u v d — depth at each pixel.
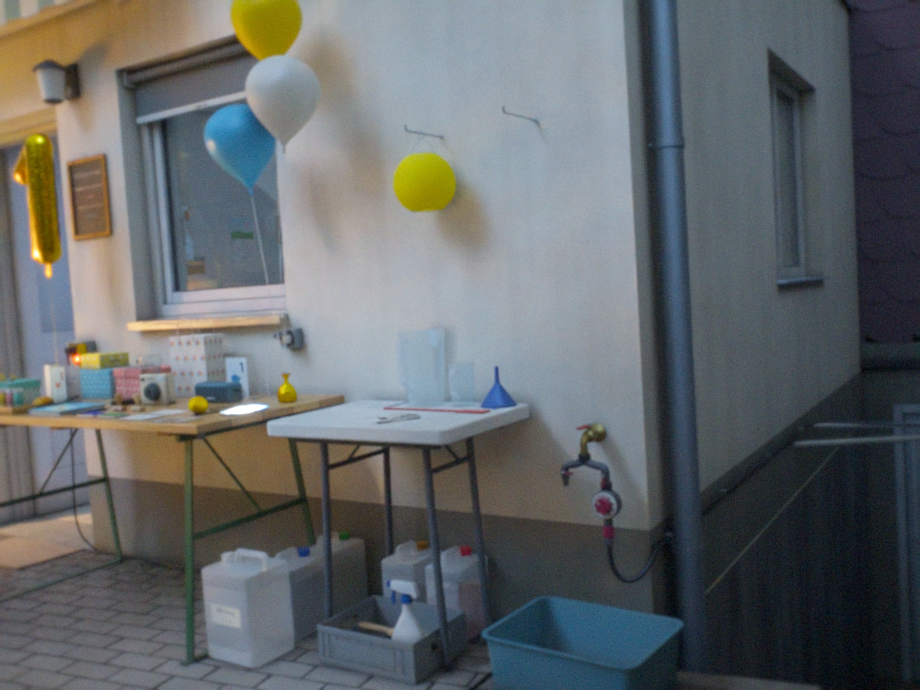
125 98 3.763
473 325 2.859
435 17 2.841
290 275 3.277
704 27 3.175
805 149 5.068
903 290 6.034
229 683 2.546
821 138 5.118
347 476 3.206
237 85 3.446
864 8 6.021
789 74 4.608
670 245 2.601
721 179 3.319
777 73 4.567
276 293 3.487
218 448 3.568
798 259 5.087
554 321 2.699
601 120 2.563
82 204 3.915
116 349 3.873
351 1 3.019
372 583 3.183
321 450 2.677
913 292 6.002
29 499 3.506
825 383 5.053
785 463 4.133
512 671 2.318
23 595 3.475
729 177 3.415
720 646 3.169
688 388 2.624
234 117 2.900
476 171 2.806
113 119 3.756
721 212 3.309
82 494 5.052
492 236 2.793
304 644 2.802
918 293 5.987
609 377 2.616
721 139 3.331
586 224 2.616
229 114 2.907
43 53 3.984
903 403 6.106
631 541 2.621
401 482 3.073
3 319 4.734
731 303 3.399
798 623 4.289
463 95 2.809
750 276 3.656
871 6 5.997
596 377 2.639
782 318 4.147
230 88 3.468
